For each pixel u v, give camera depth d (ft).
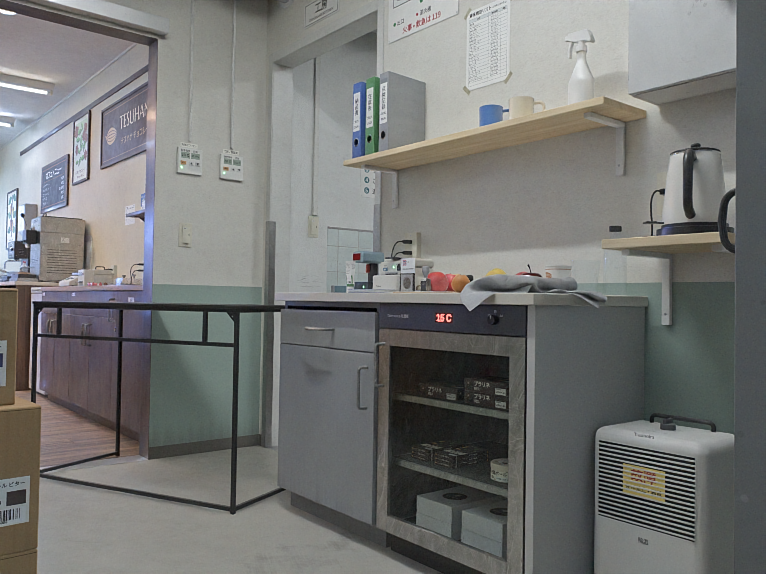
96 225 19.834
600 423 6.155
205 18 11.728
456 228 8.633
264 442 12.092
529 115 6.870
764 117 2.962
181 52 11.457
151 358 11.102
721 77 5.760
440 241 8.849
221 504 8.721
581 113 6.554
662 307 6.445
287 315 8.541
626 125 6.846
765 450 2.923
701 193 5.556
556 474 5.756
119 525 7.858
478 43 8.419
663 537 5.366
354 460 7.410
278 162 12.287
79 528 7.735
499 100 8.140
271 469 10.555
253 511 8.454
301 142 12.908
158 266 11.186
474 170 8.422
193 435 11.536
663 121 6.546
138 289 11.988
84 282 16.094
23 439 3.484
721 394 6.059
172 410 11.313
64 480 9.551
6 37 17.474
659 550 5.389
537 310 5.617
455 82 8.715
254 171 12.288
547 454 5.684
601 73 7.082
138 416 11.900
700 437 5.425
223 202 11.910
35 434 3.523
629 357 6.454
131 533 7.598
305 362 8.200
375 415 7.198
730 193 3.214
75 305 9.552
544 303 5.622
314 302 8.205
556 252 7.454
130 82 17.883
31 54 18.678
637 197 6.733
